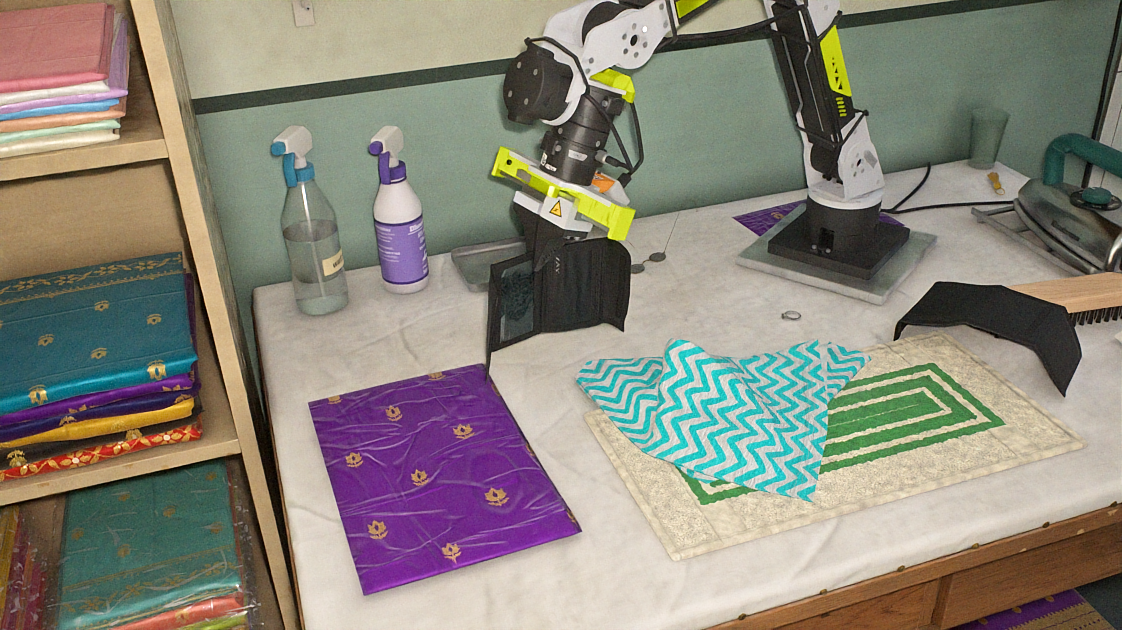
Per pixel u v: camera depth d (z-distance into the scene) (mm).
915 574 910
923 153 1611
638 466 984
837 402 1065
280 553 1171
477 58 1295
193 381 1049
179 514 1298
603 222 985
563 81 950
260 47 1201
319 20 1209
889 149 1585
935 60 1532
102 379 1011
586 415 1058
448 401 1081
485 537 896
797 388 1080
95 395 1019
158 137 909
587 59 943
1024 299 1133
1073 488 945
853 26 1456
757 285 1293
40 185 1189
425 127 1316
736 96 1448
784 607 871
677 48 1381
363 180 1324
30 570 1348
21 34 988
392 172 1226
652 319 1229
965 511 922
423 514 929
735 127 1472
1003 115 1628
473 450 1009
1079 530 963
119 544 1254
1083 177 1633
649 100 1405
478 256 1381
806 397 1065
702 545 889
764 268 1317
